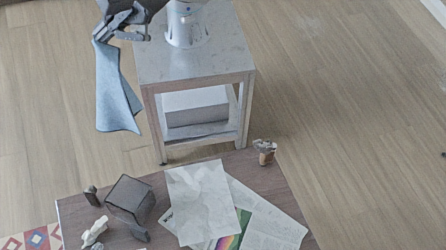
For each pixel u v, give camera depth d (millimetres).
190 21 1184
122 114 816
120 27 655
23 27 1946
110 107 803
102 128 853
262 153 905
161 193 907
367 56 1986
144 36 629
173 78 1190
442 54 2025
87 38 1934
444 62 1997
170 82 1193
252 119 1748
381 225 1531
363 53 1995
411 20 2142
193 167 941
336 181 1617
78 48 1898
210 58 1240
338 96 1844
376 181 1628
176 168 935
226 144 1675
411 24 2126
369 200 1582
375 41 2044
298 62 1937
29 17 1983
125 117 821
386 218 1547
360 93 1861
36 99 1734
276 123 1745
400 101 1851
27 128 1656
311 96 1834
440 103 1859
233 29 1311
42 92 1754
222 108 1479
